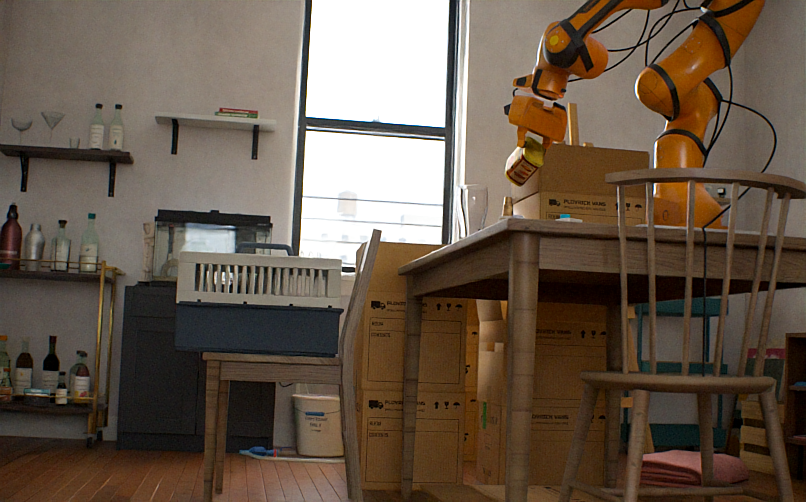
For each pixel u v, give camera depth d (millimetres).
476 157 4696
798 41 4485
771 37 4736
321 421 4047
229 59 4523
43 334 4266
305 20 4782
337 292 2697
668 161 2106
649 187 1791
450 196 4808
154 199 4406
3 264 3901
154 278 3997
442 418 3230
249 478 3302
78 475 3134
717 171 1735
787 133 4560
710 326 4840
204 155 4464
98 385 3898
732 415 4705
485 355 3463
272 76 4552
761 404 1849
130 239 4372
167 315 3968
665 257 1955
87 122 4381
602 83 4848
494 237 1994
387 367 3215
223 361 2616
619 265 1935
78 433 4243
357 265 3474
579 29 2107
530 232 1888
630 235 1901
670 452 3800
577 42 2109
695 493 1946
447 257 2464
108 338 4263
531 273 1885
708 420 2109
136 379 3931
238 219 4082
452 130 4845
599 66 2196
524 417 1862
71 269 4313
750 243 1948
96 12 4430
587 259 1924
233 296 2665
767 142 4744
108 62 4421
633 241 1945
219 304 2647
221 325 2655
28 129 4330
